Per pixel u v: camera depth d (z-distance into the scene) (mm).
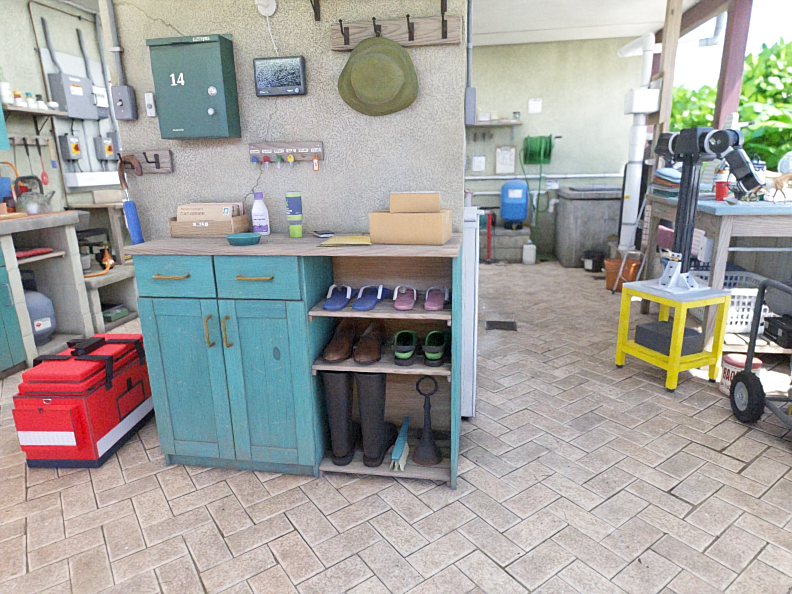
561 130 5710
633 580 1380
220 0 1807
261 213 1899
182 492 1800
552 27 4925
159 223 2077
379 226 1632
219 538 1574
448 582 1388
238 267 1672
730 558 1448
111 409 2038
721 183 2746
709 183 3715
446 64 1739
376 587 1378
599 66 5481
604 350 3046
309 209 1955
